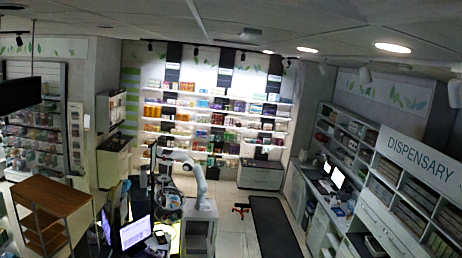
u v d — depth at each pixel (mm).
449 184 1406
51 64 3847
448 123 2377
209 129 5527
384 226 2036
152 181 2555
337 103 4655
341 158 3868
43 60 3848
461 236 1231
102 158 4416
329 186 4005
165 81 5010
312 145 5107
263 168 5307
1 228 2077
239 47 4001
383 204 2176
